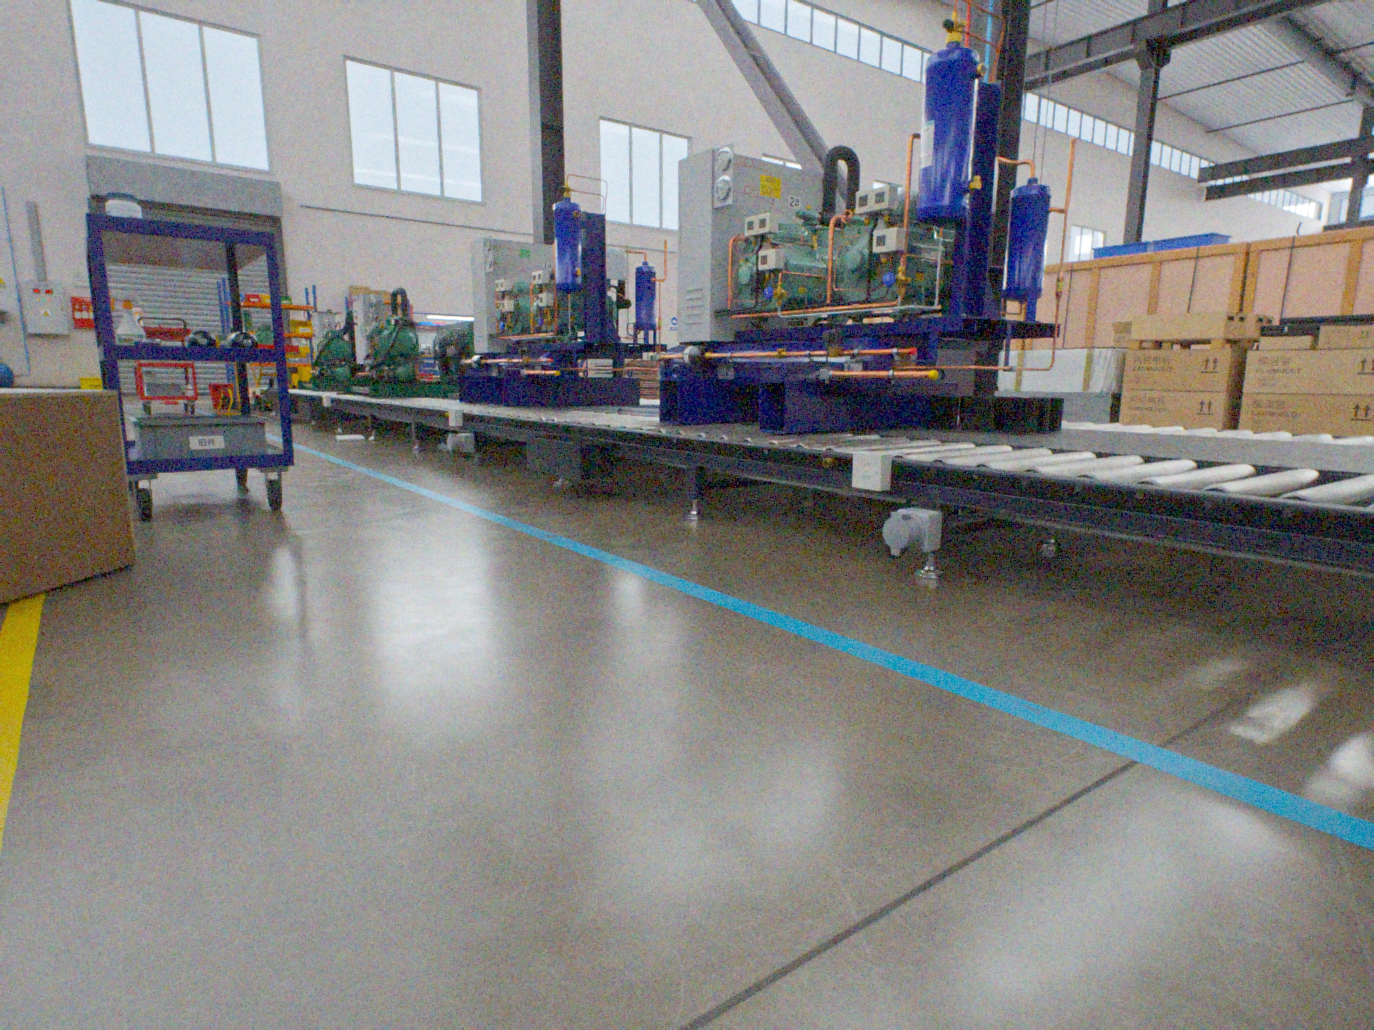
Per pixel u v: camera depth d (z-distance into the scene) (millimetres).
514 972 608
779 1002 581
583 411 4072
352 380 7575
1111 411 5339
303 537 2193
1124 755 965
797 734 1012
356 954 627
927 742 993
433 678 1188
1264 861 759
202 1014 569
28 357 12905
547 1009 573
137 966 615
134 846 768
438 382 6093
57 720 1042
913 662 1269
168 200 13380
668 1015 569
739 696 1130
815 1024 562
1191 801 863
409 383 5933
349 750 961
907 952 633
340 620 1463
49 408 1622
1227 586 1756
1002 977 608
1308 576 1852
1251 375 4666
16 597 1560
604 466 2835
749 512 2650
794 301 2799
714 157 2883
